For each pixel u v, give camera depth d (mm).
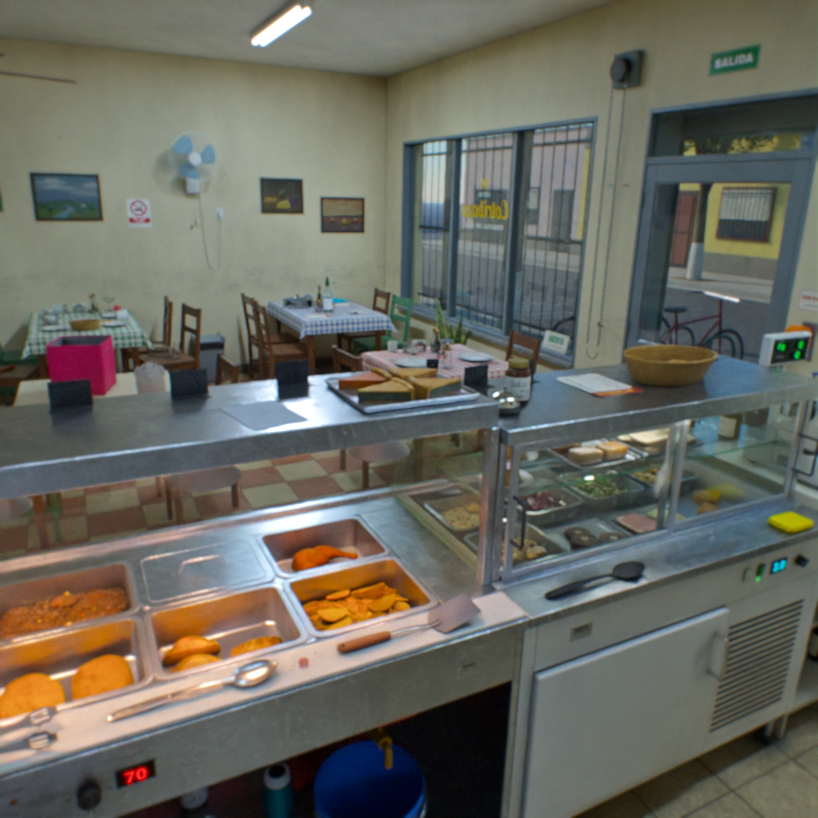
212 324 6856
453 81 5843
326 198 7012
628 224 4230
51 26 5097
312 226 7041
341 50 5733
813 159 3144
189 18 4784
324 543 2028
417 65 6306
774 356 2399
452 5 4310
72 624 1512
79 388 1474
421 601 1690
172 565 1757
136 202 6233
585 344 4718
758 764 2293
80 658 1508
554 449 2040
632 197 4174
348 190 7108
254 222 6765
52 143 5813
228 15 4681
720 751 2345
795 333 2442
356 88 6852
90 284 6251
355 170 7083
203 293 6732
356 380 1645
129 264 6353
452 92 5878
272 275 6994
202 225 6551
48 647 1471
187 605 1595
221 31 5151
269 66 6426
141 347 6162
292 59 6164
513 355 5513
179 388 1573
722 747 2362
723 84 3521
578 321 4755
